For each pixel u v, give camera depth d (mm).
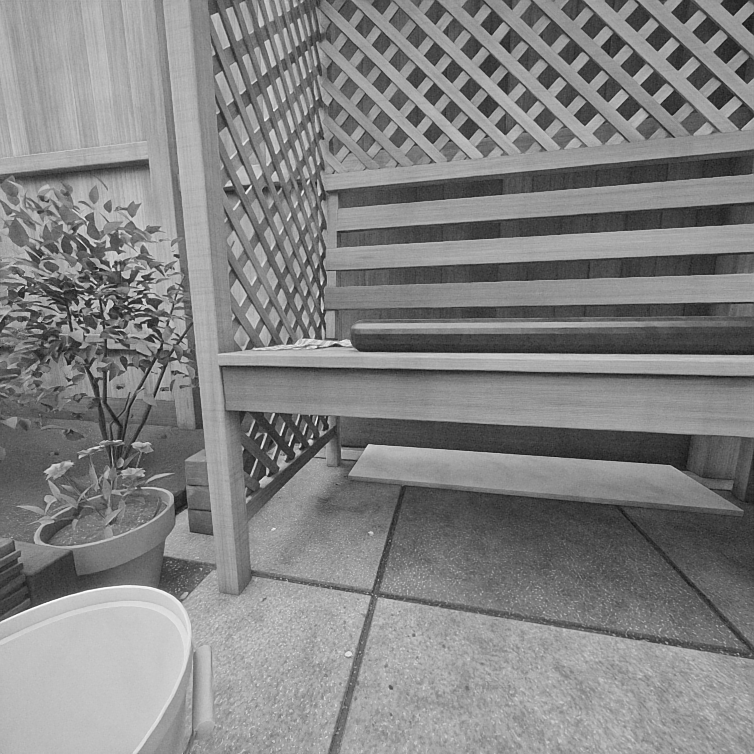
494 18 1087
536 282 900
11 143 1555
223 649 529
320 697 460
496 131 901
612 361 429
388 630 561
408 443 1377
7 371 957
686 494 965
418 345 536
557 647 530
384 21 915
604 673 490
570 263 1154
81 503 561
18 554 406
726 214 1035
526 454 1285
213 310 546
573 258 883
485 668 498
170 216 1354
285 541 794
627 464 1174
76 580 466
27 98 1494
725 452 1079
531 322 504
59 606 357
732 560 720
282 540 797
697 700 454
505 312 1223
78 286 890
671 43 801
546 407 466
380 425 1390
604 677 484
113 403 1666
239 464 623
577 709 444
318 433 1055
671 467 1147
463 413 492
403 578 675
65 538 577
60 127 1480
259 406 562
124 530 597
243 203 641
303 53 876
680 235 833
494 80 888
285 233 819
